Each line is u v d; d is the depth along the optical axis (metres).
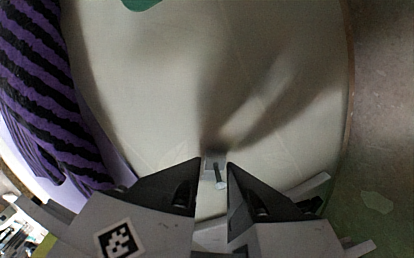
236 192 0.067
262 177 0.125
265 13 0.064
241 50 0.075
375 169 0.093
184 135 0.098
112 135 0.093
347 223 0.148
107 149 0.095
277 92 0.089
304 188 0.129
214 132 0.099
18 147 0.072
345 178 0.149
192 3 0.060
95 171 0.080
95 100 0.080
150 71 0.077
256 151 0.110
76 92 0.072
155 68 0.076
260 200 0.057
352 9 0.059
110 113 0.086
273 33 0.070
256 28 0.069
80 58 0.065
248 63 0.079
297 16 0.064
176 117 0.092
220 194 0.130
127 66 0.073
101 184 0.083
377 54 0.059
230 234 0.059
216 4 0.061
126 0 0.053
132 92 0.081
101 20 0.057
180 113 0.091
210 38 0.071
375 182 0.094
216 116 0.094
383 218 0.079
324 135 0.110
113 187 0.095
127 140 0.096
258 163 0.116
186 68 0.078
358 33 0.067
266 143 0.107
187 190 0.058
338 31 0.066
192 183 0.063
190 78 0.081
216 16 0.065
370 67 0.071
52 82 0.050
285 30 0.069
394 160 0.068
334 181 0.153
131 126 0.092
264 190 0.065
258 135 0.103
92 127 0.085
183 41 0.070
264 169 0.120
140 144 0.099
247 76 0.083
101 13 0.055
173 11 0.061
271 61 0.079
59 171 0.090
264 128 0.101
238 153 0.109
